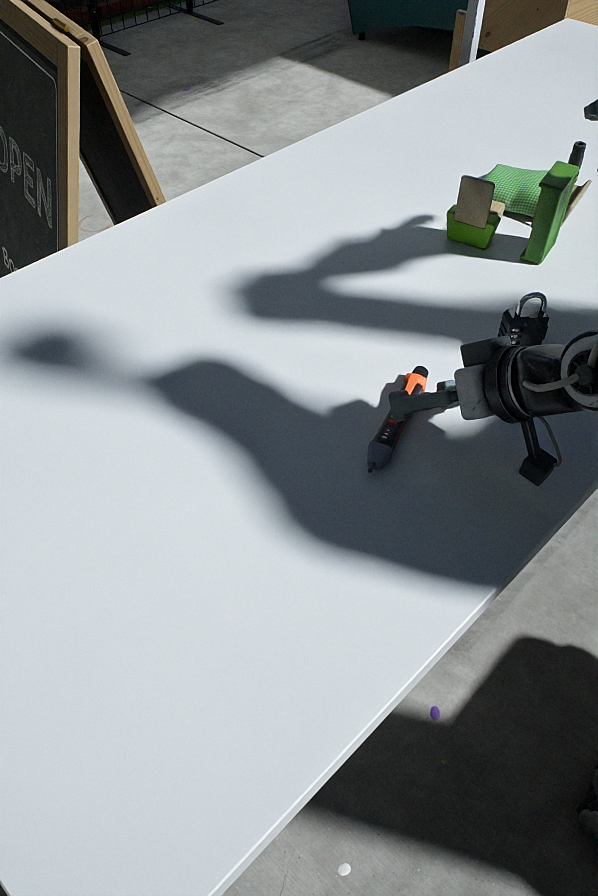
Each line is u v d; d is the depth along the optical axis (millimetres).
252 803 513
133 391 799
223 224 1031
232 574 640
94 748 539
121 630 604
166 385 805
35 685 572
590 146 1191
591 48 1484
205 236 1010
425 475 716
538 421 766
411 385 768
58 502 695
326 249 988
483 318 885
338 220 1038
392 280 939
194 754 536
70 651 591
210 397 792
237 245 995
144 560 650
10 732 547
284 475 717
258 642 596
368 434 754
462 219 971
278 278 942
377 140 1207
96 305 904
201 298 913
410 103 1306
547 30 1555
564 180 890
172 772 527
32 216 1520
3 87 1476
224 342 855
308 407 781
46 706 560
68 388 802
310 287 929
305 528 673
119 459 732
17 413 776
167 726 550
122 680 574
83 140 1702
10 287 930
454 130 1232
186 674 578
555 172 903
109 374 818
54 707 560
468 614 613
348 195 1085
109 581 635
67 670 580
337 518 681
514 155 1170
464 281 937
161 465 726
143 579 637
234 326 875
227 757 534
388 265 961
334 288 927
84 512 687
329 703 561
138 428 761
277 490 704
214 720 553
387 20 3567
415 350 844
